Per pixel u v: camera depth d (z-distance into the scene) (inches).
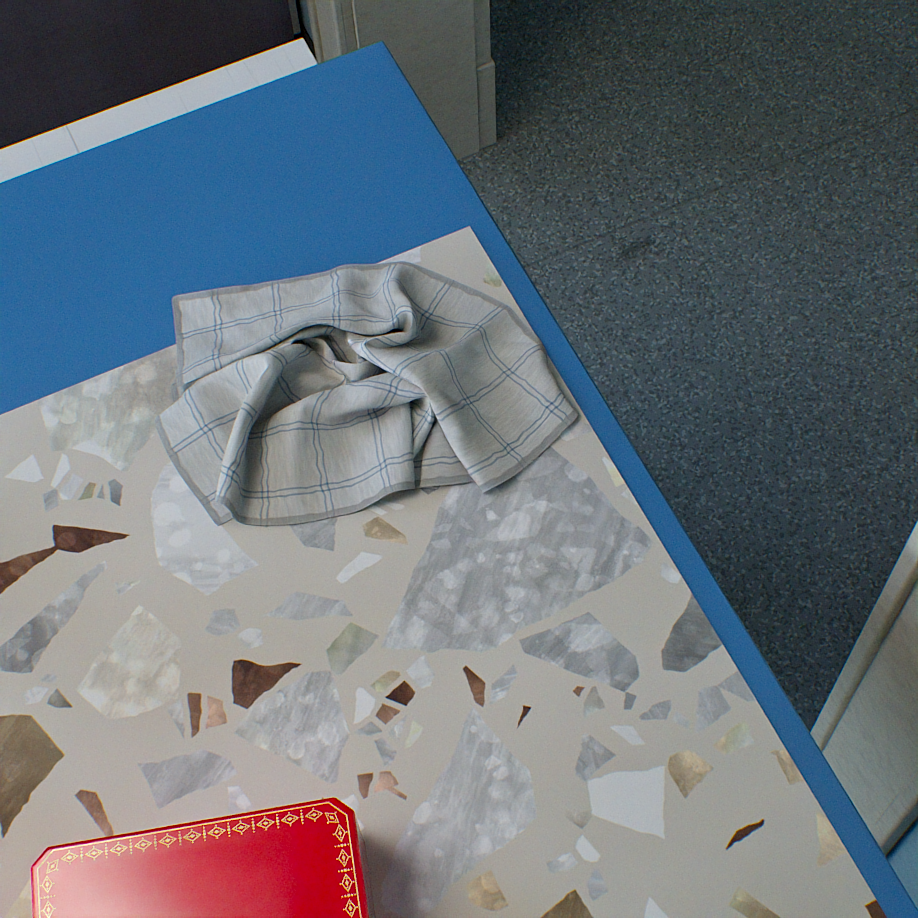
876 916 32.59
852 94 85.62
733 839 33.44
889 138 84.09
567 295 79.70
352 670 35.50
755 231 81.34
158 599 36.46
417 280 40.42
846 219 81.58
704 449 75.25
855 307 78.94
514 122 85.22
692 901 32.84
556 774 34.23
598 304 79.39
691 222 81.71
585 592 36.28
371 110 43.41
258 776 34.37
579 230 81.64
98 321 40.27
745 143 84.15
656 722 34.74
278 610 36.25
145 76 81.05
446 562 36.73
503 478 37.47
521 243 81.33
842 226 81.37
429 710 35.00
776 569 72.15
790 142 84.11
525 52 87.62
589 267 80.50
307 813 31.38
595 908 32.82
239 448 36.98
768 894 32.87
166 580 36.68
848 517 73.33
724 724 34.67
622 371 77.46
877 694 43.95
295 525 37.29
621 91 86.09
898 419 75.78
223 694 35.30
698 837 33.48
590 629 35.84
